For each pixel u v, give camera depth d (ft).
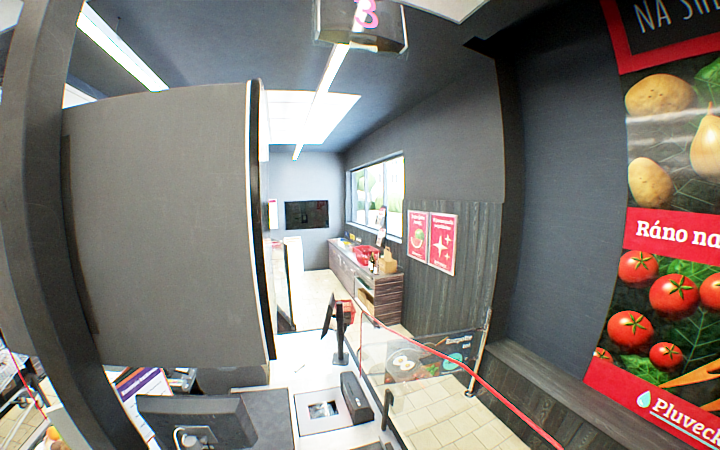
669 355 1.709
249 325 1.560
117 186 1.195
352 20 2.408
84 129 1.057
